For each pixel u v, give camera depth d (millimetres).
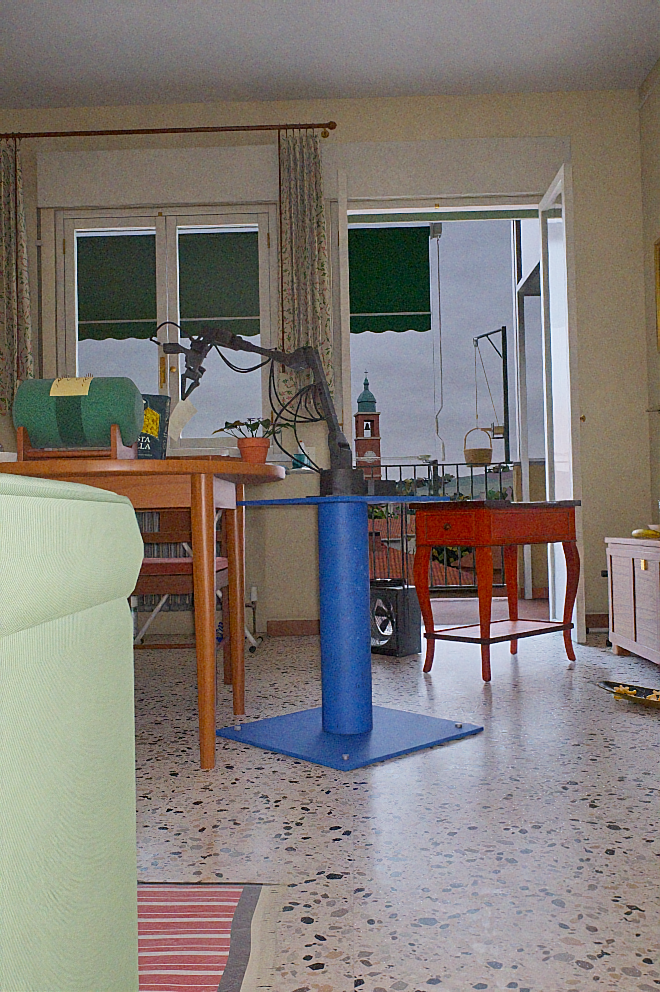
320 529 2431
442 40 4102
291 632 4571
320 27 3971
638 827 1661
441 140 4591
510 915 1306
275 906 1331
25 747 422
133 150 4628
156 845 1622
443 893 1388
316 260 4485
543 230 4559
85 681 518
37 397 2054
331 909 1339
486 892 1388
